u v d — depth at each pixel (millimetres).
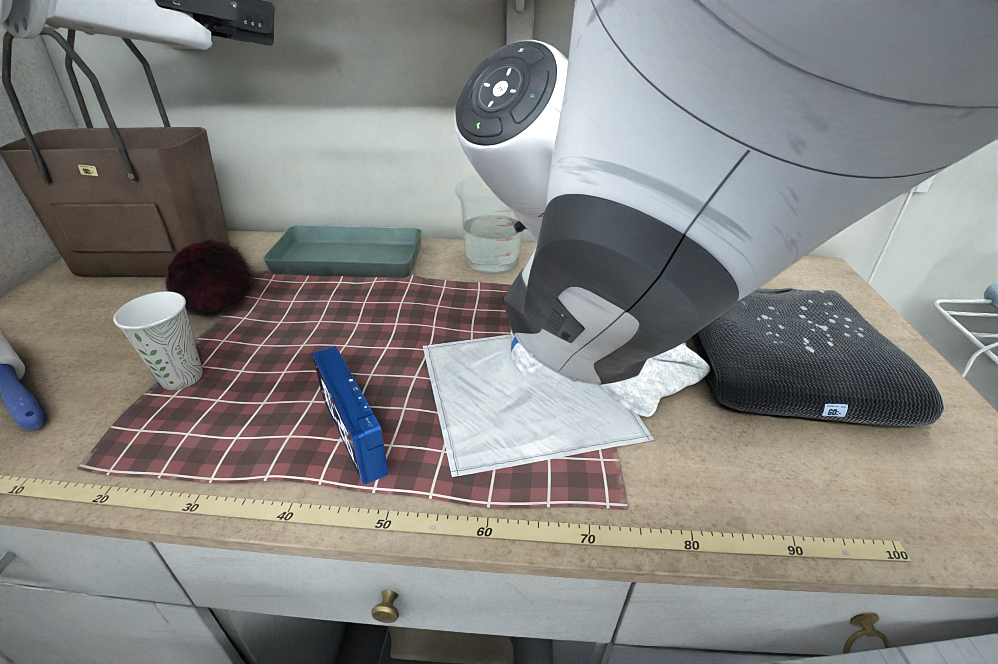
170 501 515
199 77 902
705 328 709
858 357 635
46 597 627
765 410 611
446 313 810
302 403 638
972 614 498
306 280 885
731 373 623
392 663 1054
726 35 78
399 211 1028
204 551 523
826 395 598
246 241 1015
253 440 587
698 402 652
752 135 94
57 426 598
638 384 639
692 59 87
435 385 668
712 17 77
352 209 1032
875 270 996
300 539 486
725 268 126
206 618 631
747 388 608
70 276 894
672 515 515
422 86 888
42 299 830
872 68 68
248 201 1037
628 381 642
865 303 857
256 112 932
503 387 667
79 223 817
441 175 979
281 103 920
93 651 738
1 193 824
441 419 618
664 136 107
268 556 518
